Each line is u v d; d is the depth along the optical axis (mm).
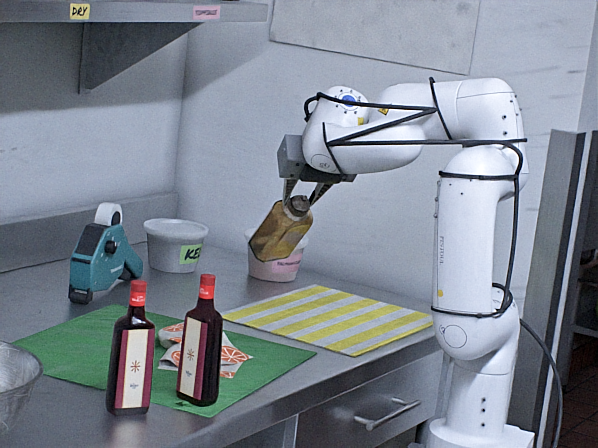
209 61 2771
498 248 2495
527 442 1941
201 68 2783
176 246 2540
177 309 2329
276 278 2575
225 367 2050
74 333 2131
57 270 2484
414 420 2422
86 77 2545
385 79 2571
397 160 1890
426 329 2381
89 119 2586
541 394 2516
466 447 1898
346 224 2653
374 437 2298
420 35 2520
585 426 4740
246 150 2752
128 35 2483
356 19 2583
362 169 1924
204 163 2809
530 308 2475
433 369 2447
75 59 2518
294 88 2676
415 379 2390
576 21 2367
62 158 2545
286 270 2574
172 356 2030
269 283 2563
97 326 2181
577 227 2493
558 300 2488
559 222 2427
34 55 2425
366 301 2505
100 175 2648
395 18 2542
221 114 2772
